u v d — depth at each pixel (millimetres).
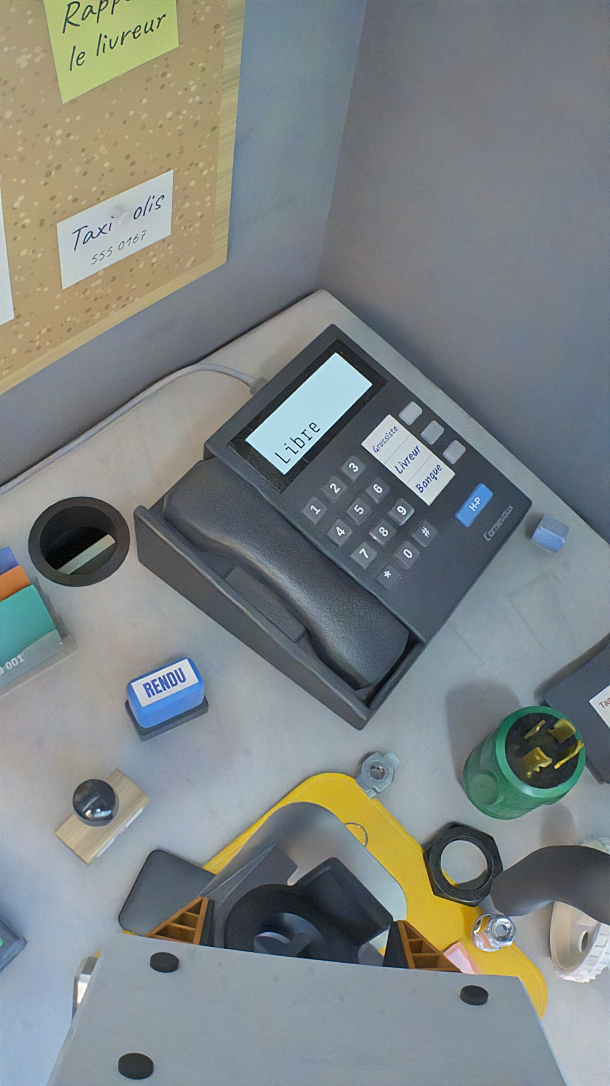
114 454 658
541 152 514
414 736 582
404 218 649
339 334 636
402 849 544
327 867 261
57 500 636
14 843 527
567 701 586
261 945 301
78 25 390
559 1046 497
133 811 527
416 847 545
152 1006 161
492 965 514
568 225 535
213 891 301
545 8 441
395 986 179
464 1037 161
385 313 740
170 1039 150
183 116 495
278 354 713
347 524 590
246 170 598
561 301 581
